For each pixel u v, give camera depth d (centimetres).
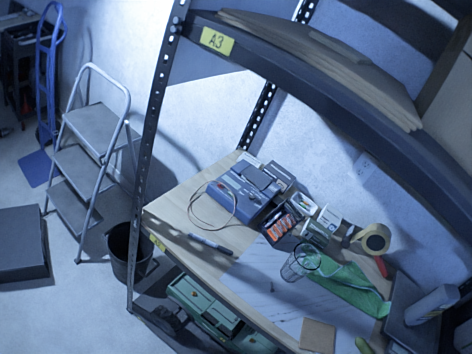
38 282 121.7
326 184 102.9
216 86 112.9
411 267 92.2
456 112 34.5
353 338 66.7
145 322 126.6
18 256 111.6
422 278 90.2
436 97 36.1
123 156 179.5
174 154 147.1
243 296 68.2
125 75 143.8
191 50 51.9
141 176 67.2
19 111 175.9
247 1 53.3
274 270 77.3
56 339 104.6
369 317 73.7
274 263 79.1
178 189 87.7
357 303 74.7
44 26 176.8
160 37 117.6
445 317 76.7
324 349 61.8
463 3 35.8
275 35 36.2
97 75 160.6
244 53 36.1
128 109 104.5
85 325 117.7
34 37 145.4
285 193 104.2
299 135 101.1
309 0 72.6
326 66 34.3
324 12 73.9
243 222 85.5
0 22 153.9
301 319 67.7
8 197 147.8
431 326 71.6
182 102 127.8
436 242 81.5
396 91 41.6
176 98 128.9
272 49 33.9
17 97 166.0
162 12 110.0
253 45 34.7
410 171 29.3
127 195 190.4
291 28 44.7
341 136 91.2
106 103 166.7
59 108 218.4
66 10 154.4
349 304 75.7
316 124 95.1
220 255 75.4
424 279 89.7
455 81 32.3
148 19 116.4
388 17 62.1
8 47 138.1
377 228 83.4
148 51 125.9
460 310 74.7
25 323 101.5
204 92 117.9
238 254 77.6
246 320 66.2
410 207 84.5
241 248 79.5
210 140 128.0
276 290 72.5
